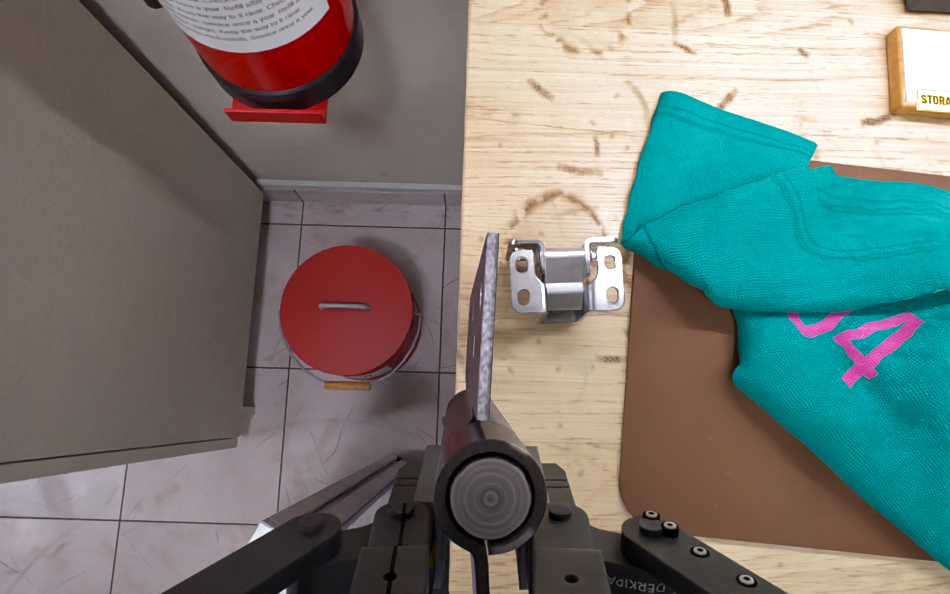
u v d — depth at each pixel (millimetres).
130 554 1135
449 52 747
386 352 996
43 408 593
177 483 1162
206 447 968
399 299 1013
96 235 670
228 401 1048
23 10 553
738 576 106
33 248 574
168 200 825
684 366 358
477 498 112
